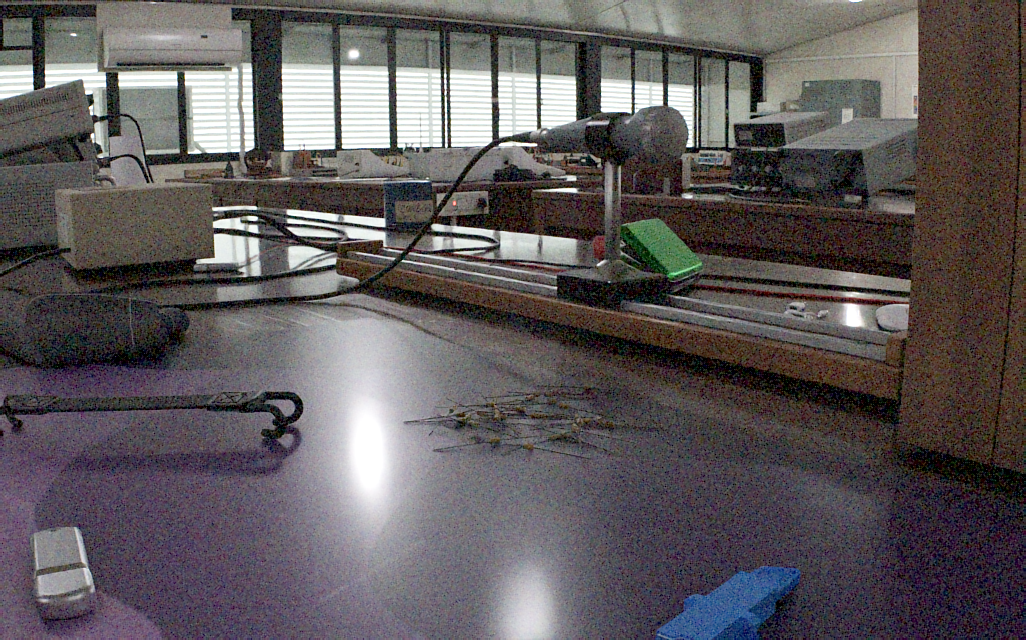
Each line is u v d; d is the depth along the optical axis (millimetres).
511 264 1002
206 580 254
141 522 295
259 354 555
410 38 9674
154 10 6882
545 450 372
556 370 518
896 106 10296
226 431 399
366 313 708
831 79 10988
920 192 339
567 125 621
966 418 334
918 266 344
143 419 416
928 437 349
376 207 3887
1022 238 306
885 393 424
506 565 267
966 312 329
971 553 259
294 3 7562
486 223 3632
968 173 320
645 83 12009
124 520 296
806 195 2600
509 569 264
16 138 1283
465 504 315
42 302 539
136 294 825
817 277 885
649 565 265
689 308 582
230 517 302
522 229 3752
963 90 316
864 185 2389
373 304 750
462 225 3560
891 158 2428
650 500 316
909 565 255
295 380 490
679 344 535
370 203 3927
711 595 227
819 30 10657
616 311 579
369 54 9448
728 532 287
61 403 387
